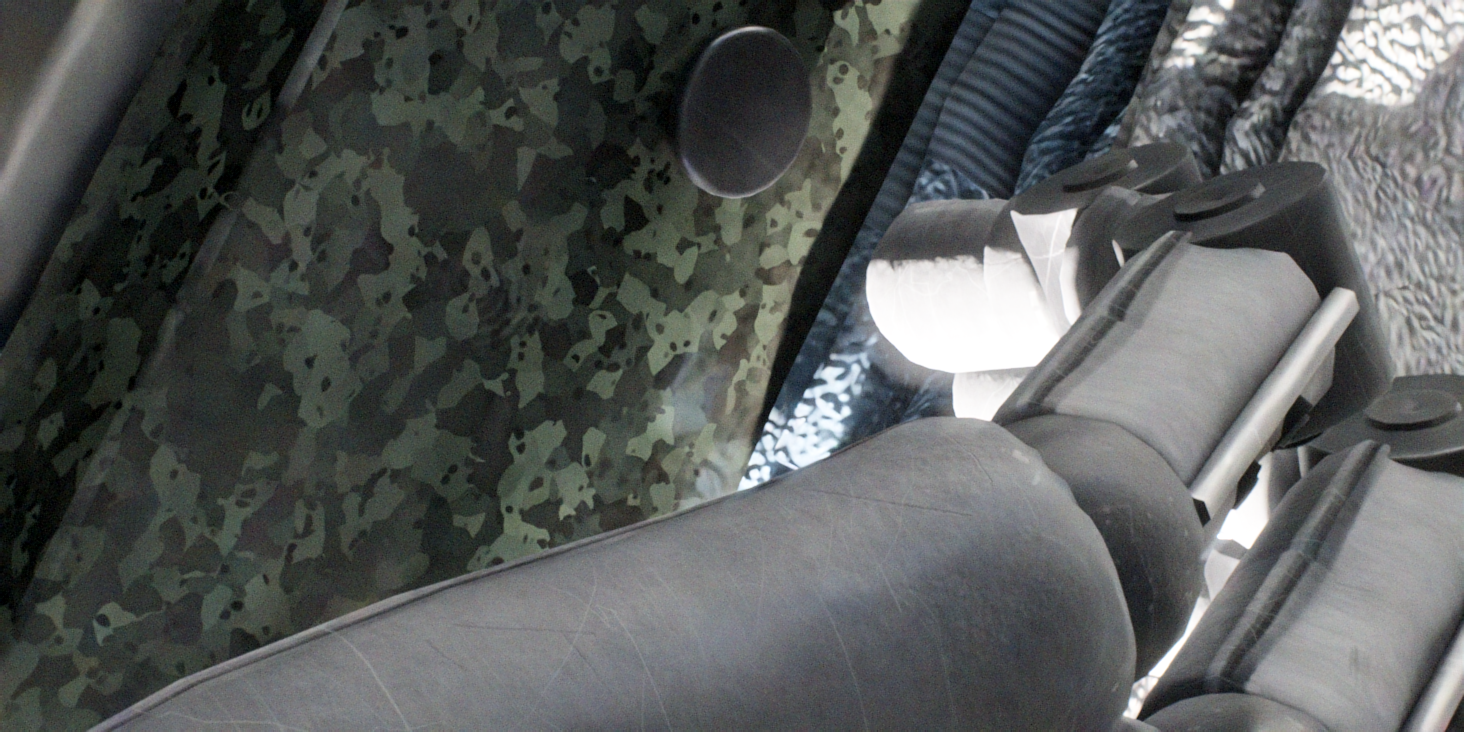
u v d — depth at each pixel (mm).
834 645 175
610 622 173
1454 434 229
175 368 409
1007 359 246
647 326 453
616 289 449
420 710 169
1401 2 431
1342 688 202
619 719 170
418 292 429
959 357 248
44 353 422
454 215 430
